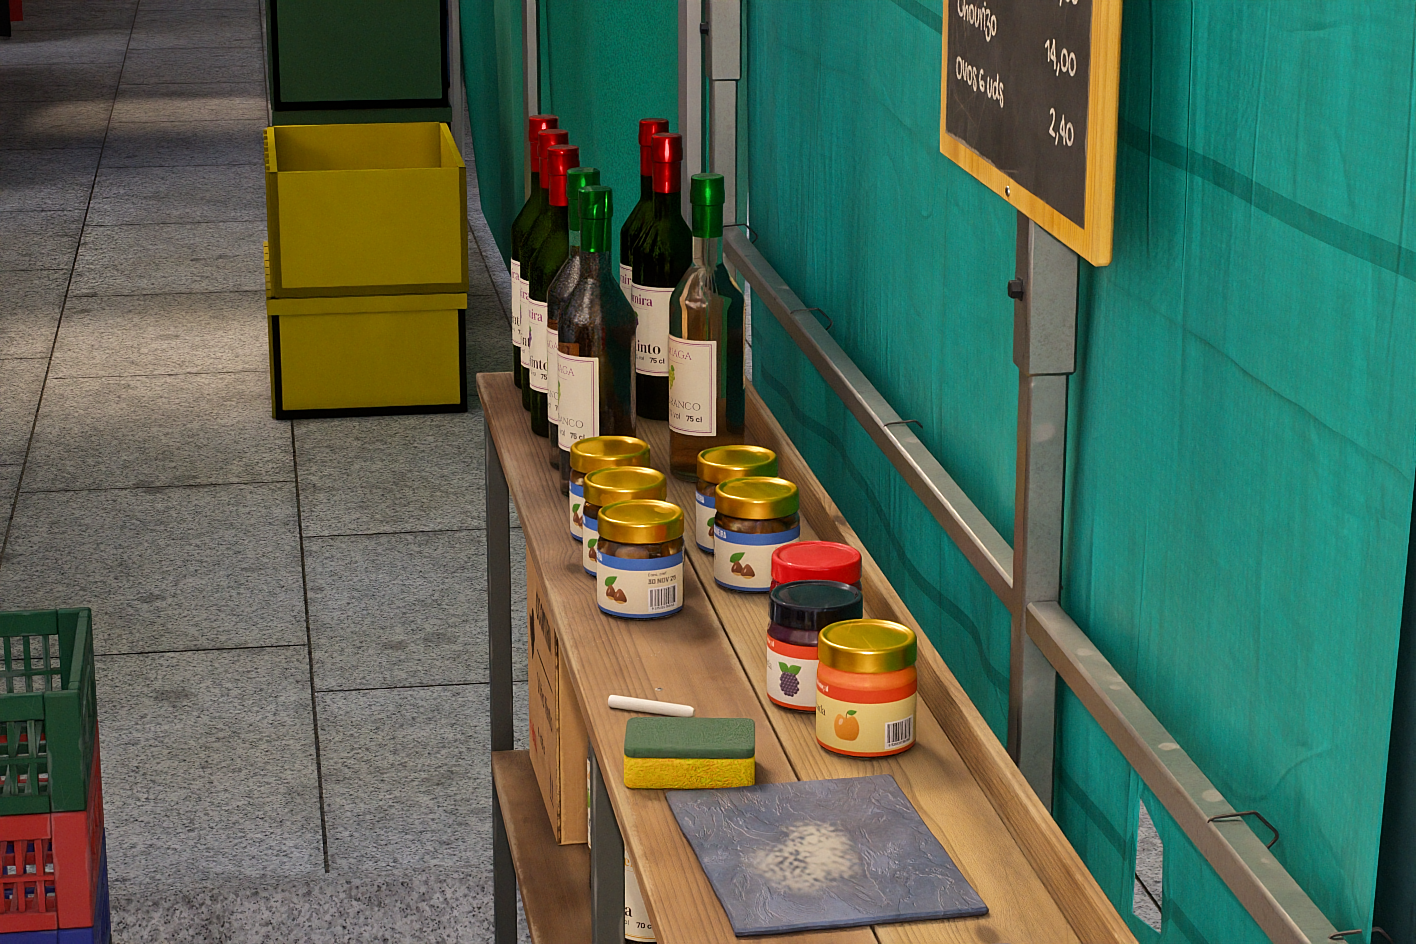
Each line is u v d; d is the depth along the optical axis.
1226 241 1.783
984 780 2.102
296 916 3.812
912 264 2.607
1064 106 1.890
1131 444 1.965
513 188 7.041
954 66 2.180
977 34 2.107
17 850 3.239
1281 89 1.673
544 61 6.593
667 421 3.102
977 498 2.444
